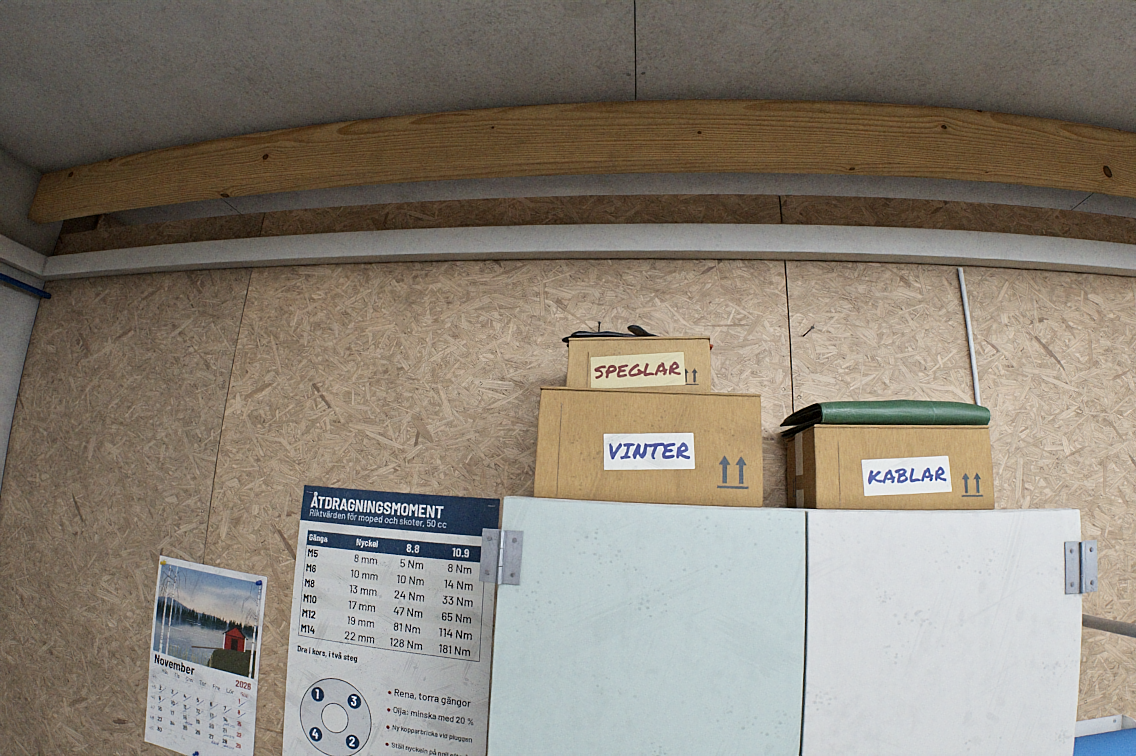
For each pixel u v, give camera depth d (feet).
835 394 3.174
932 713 1.897
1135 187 2.774
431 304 3.711
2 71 2.895
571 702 2.132
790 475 2.930
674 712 2.065
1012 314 3.107
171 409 3.842
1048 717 1.791
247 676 3.268
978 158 2.978
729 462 2.416
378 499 3.430
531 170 3.478
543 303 3.591
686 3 2.635
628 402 2.527
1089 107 2.774
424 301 3.725
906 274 3.277
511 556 2.306
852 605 2.060
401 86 3.379
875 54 2.792
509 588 2.282
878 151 3.084
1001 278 3.171
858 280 3.316
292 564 3.415
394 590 3.273
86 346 4.140
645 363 2.674
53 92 3.209
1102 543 2.683
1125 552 2.637
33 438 4.021
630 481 2.438
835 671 2.007
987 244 3.110
